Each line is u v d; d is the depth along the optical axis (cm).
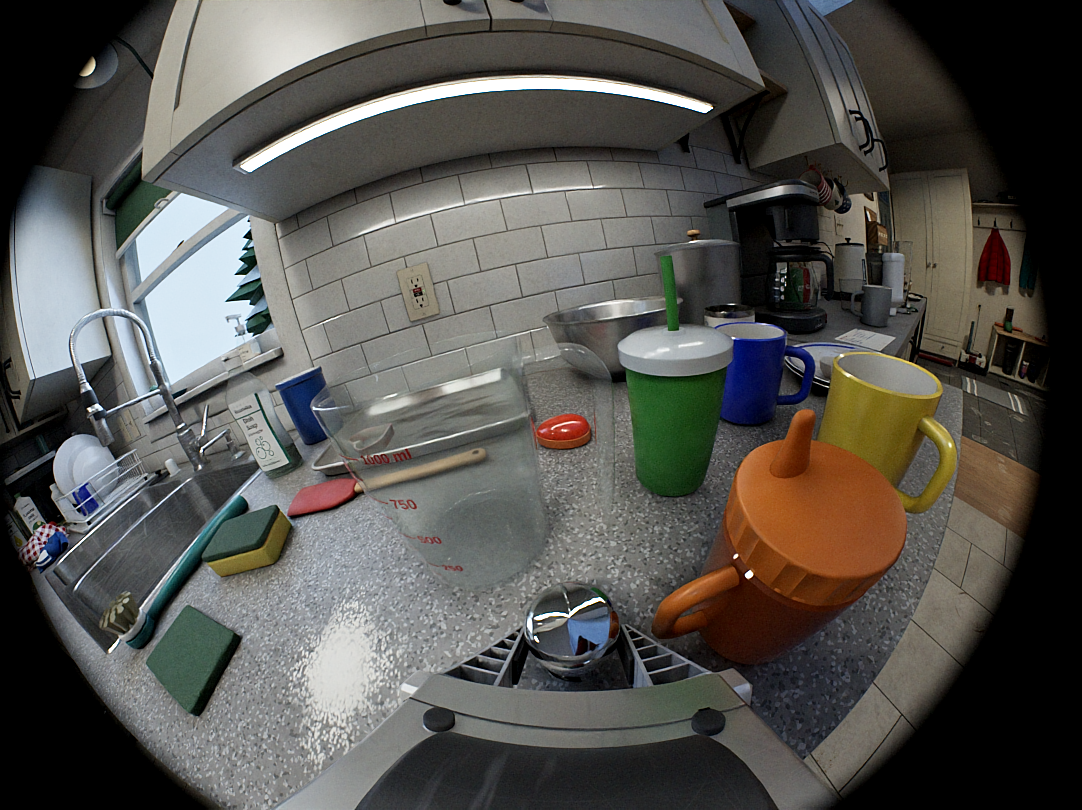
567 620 7.7
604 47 17.3
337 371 52.3
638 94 25.7
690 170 52.0
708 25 13.7
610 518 17.2
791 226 31.3
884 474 6.5
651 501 17.4
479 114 30.2
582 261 55.4
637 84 23.6
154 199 25.5
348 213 42.9
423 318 53.0
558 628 7.5
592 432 28.5
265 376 48.1
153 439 41.1
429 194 45.3
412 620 11.9
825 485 5.1
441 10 11.2
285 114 15.6
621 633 7.8
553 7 12.5
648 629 9.2
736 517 6.5
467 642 10.4
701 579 6.3
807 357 15.8
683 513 15.4
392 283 49.5
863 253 41.4
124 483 29.9
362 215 43.7
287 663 7.5
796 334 38.3
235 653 6.7
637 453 18.6
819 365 23.9
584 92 27.1
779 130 36.3
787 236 33.7
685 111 30.2
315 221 41.7
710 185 54.1
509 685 5.7
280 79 10.7
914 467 6.8
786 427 18.6
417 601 13.2
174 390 46.5
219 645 6.3
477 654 6.7
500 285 53.9
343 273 46.6
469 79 21.0
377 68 15.5
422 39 13.6
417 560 16.6
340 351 51.2
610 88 24.7
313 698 6.0
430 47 14.9
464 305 53.8
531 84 23.5
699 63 17.3
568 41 16.5
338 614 11.8
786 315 39.0
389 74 17.1
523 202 49.3
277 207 33.5
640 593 11.3
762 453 7.7
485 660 6.4
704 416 13.8
